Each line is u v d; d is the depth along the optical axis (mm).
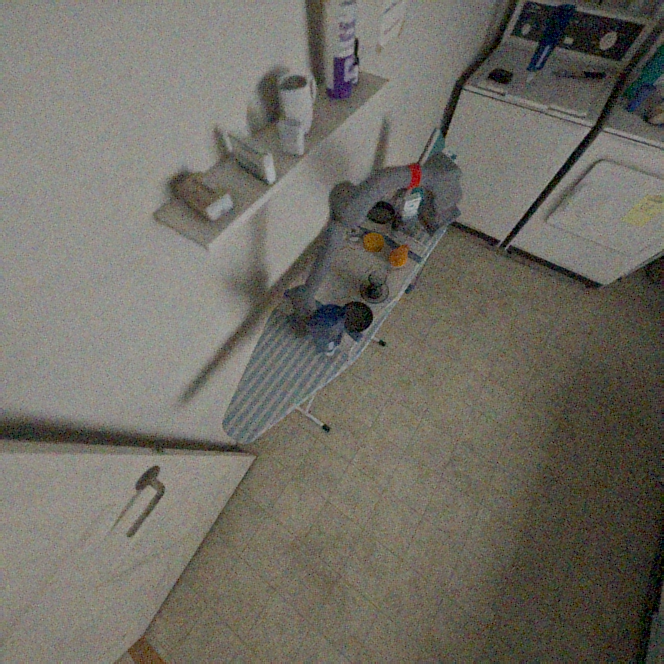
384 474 1535
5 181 351
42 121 351
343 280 1019
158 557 1005
